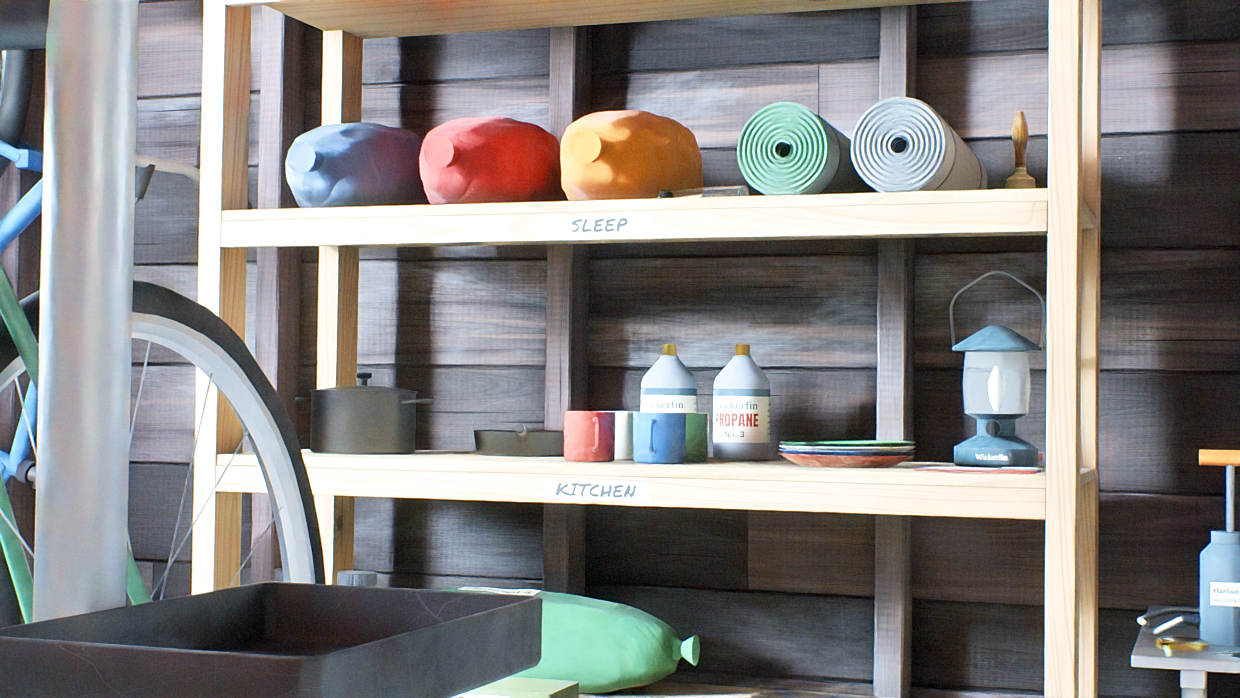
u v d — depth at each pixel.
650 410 2.994
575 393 3.227
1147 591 2.949
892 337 3.010
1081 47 2.482
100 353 0.811
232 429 2.917
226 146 2.896
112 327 0.816
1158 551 2.946
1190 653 2.264
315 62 3.509
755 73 3.206
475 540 3.362
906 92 3.016
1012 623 3.021
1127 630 2.957
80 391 0.807
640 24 3.282
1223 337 2.920
